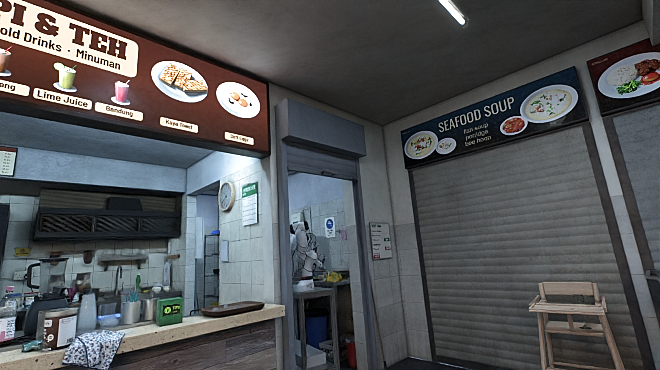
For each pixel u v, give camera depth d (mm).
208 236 6892
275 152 2833
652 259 2286
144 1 1954
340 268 4469
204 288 6408
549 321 2508
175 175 4083
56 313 1530
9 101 1641
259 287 2692
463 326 3182
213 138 2415
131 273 4076
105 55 2005
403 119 3961
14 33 1713
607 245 2468
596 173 2558
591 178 2583
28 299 3143
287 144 2861
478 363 3045
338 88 3152
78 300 3311
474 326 3107
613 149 2498
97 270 3837
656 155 2327
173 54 2326
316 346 3890
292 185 5469
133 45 2138
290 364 2410
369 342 3177
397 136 4000
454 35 2481
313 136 2931
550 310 2087
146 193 4389
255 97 2778
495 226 3066
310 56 2613
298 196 5319
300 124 2844
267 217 2713
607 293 2443
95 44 1978
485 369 2996
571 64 2761
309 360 3033
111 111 1965
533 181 2872
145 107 2112
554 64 2853
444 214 3444
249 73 2789
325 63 2724
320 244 4813
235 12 2092
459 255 3281
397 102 3546
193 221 4086
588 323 2371
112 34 2059
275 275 2575
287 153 2839
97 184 3474
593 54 2658
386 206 3881
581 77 2701
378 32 2384
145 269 4195
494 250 3050
